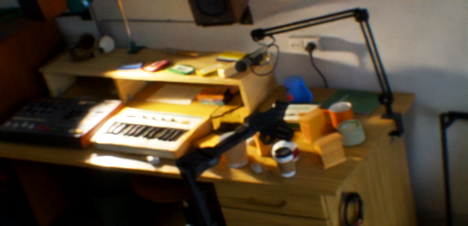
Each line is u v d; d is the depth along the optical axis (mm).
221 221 4716
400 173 4143
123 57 4504
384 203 4037
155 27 4504
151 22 4498
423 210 4374
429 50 3908
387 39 3971
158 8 4433
